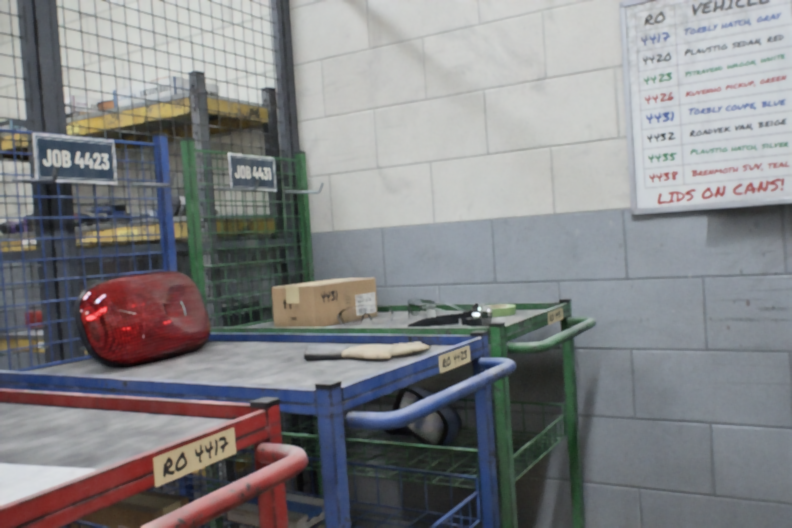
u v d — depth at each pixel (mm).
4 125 2979
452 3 2347
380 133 2507
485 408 1522
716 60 1964
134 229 2559
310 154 2657
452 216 2390
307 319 2064
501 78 2280
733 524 2022
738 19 1932
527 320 1801
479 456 1536
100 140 1814
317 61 2618
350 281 2187
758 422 1976
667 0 2016
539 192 2241
